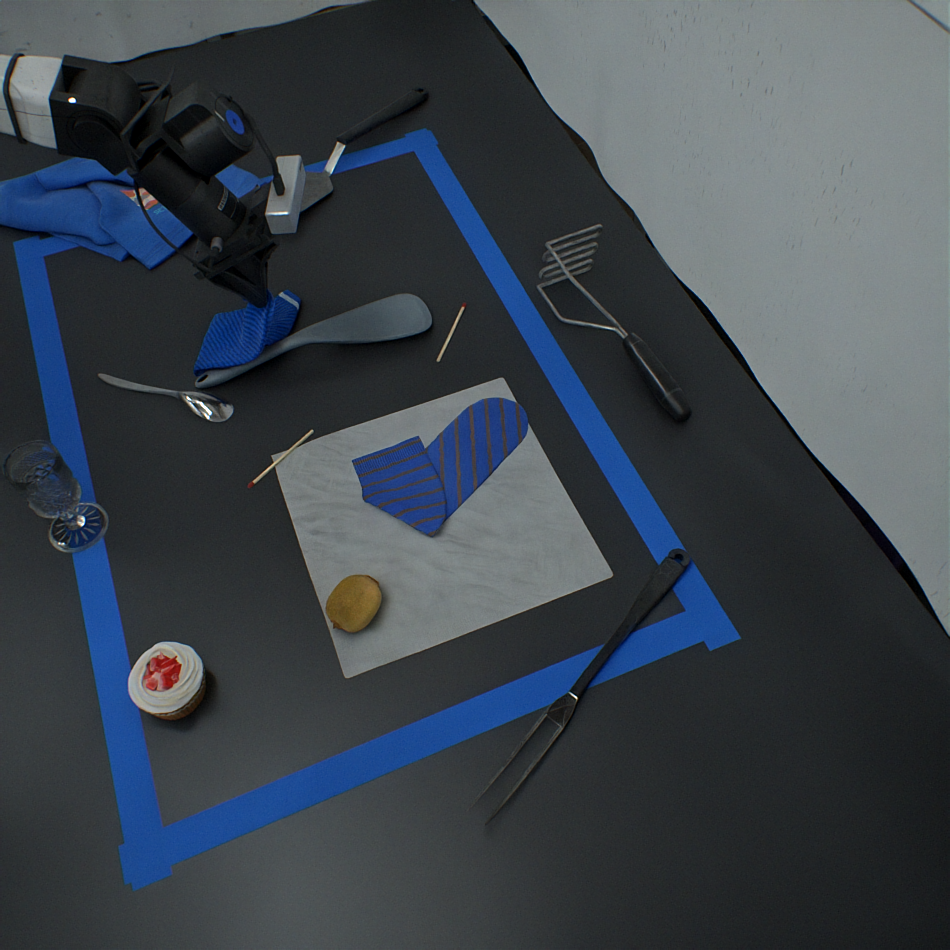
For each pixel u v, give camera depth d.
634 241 1.208
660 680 0.871
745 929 0.752
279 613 0.928
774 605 0.910
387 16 1.530
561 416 1.052
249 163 1.332
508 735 0.848
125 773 0.845
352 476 1.017
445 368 1.101
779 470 0.998
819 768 0.821
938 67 0.681
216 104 0.865
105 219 1.227
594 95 1.251
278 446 1.046
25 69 0.837
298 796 0.826
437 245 1.221
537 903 0.769
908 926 0.749
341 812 0.817
